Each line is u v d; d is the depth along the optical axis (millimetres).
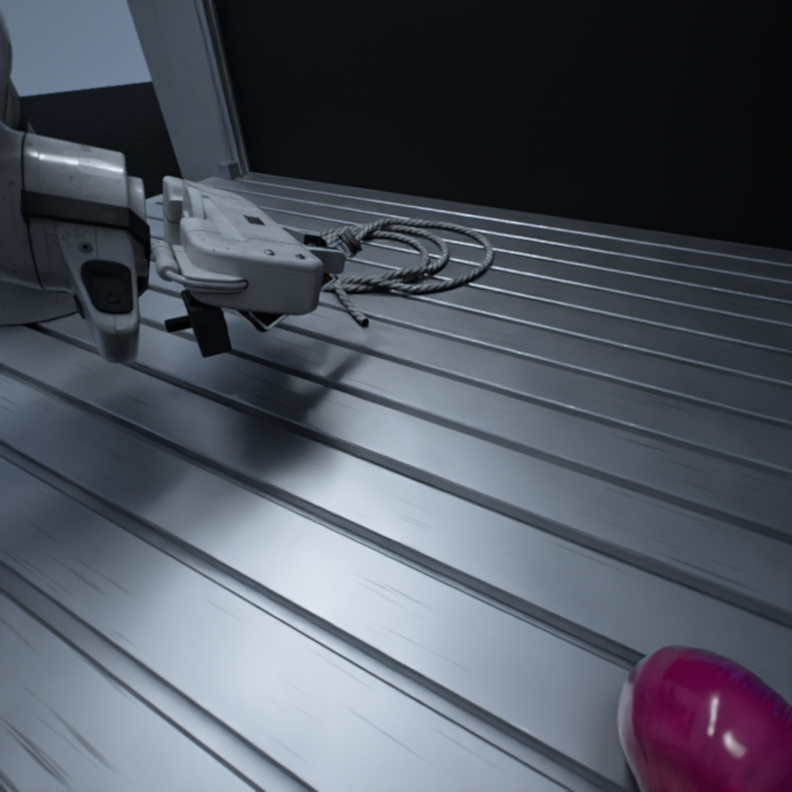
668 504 265
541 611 219
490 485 276
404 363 385
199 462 307
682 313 437
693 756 133
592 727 181
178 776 170
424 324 424
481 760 173
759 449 298
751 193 536
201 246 227
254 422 321
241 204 353
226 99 758
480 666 199
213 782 169
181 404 337
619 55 514
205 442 306
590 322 425
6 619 216
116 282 237
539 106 580
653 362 375
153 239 594
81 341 408
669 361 376
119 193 238
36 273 237
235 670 198
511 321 433
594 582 228
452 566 235
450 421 323
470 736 179
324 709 187
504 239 588
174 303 458
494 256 546
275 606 231
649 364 373
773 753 126
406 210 681
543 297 464
